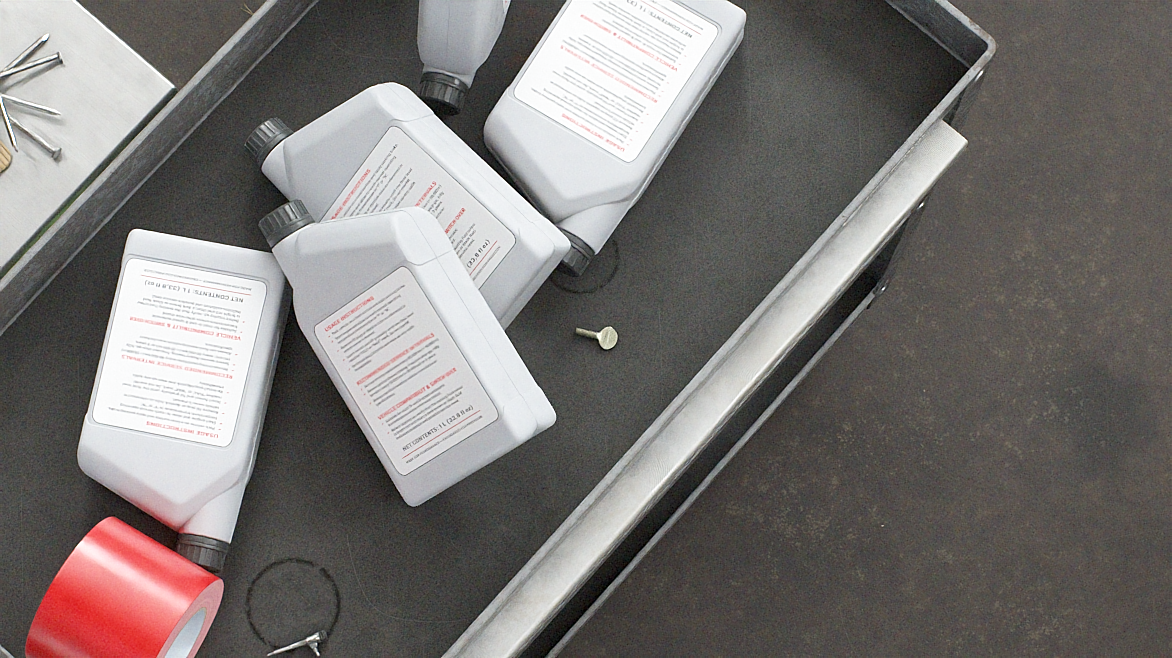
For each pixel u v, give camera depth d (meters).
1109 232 3.001
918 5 2.091
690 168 2.102
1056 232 3.002
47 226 2.136
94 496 2.050
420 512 2.043
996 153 3.024
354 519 2.043
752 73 2.119
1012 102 3.038
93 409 2.006
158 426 2.002
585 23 2.068
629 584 2.920
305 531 2.041
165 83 2.157
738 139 2.106
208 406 2.005
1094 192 3.012
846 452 2.949
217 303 2.023
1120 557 2.917
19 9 2.174
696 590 2.917
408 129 1.989
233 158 2.110
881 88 2.114
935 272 2.994
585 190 2.037
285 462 2.054
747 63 2.121
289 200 2.065
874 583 2.915
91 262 2.093
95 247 2.095
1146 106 3.034
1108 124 3.030
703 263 2.084
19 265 2.020
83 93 2.156
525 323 2.075
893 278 2.993
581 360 2.068
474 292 1.965
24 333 2.081
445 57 2.058
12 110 2.154
